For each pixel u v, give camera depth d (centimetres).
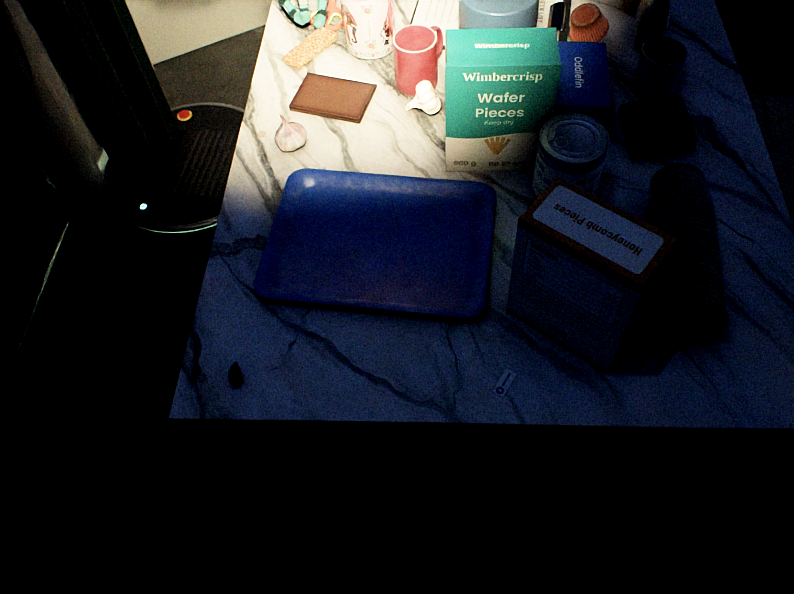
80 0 163.0
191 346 102.1
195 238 204.8
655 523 130.2
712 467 105.0
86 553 174.4
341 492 121.1
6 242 231.9
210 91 270.2
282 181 119.7
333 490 120.4
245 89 270.1
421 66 125.0
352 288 106.4
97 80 176.1
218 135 220.7
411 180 116.2
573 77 118.4
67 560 173.5
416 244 110.7
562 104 114.8
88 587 169.8
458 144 114.0
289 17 145.4
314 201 116.6
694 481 110.4
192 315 213.0
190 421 96.4
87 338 209.8
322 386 97.7
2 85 190.2
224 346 101.9
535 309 97.2
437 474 111.8
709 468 105.4
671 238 82.5
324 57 137.7
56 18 161.2
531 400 95.3
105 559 173.5
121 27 181.9
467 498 121.5
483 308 101.6
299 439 101.3
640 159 119.5
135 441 190.9
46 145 209.4
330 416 95.1
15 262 227.0
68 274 223.5
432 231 112.1
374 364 99.3
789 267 106.0
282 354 100.7
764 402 94.0
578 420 93.5
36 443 191.4
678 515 125.7
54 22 162.2
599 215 84.9
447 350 100.1
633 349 99.2
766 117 251.7
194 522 178.0
